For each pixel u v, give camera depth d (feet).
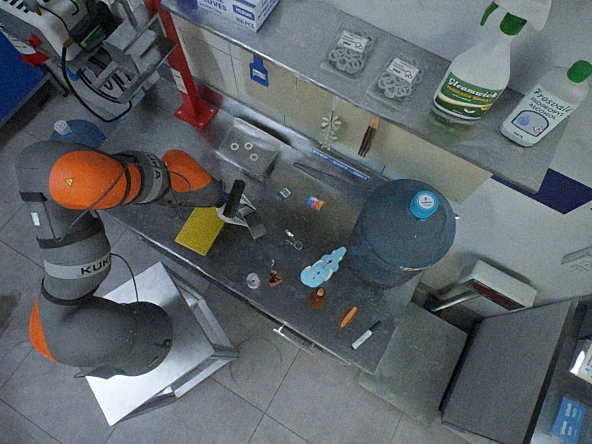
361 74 2.838
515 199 3.838
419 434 6.690
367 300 4.637
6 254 7.557
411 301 7.412
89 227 2.958
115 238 7.700
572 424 4.234
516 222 4.142
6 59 7.155
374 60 2.881
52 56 5.165
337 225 4.934
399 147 4.041
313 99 4.128
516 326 5.756
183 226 4.868
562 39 2.379
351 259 4.794
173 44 4.020
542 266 4.599
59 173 2.593
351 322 4.551
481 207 4.243
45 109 8.614
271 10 2.993
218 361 6.575
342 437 6.650
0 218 7.789
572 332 4.566
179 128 5.343
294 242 4.850
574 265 4.039
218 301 7.342
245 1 2.764
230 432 6.643
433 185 4.294
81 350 3.157
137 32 3.643
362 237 4.889
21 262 7.513
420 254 4.832
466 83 2.442
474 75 2.381
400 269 4.766
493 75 2.345
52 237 2.863
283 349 7.088
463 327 7.277
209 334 7.148
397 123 2.721
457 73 2.429
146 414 6.708
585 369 4.352
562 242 4.022
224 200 4.263
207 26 2.953
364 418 6.750
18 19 4.664
